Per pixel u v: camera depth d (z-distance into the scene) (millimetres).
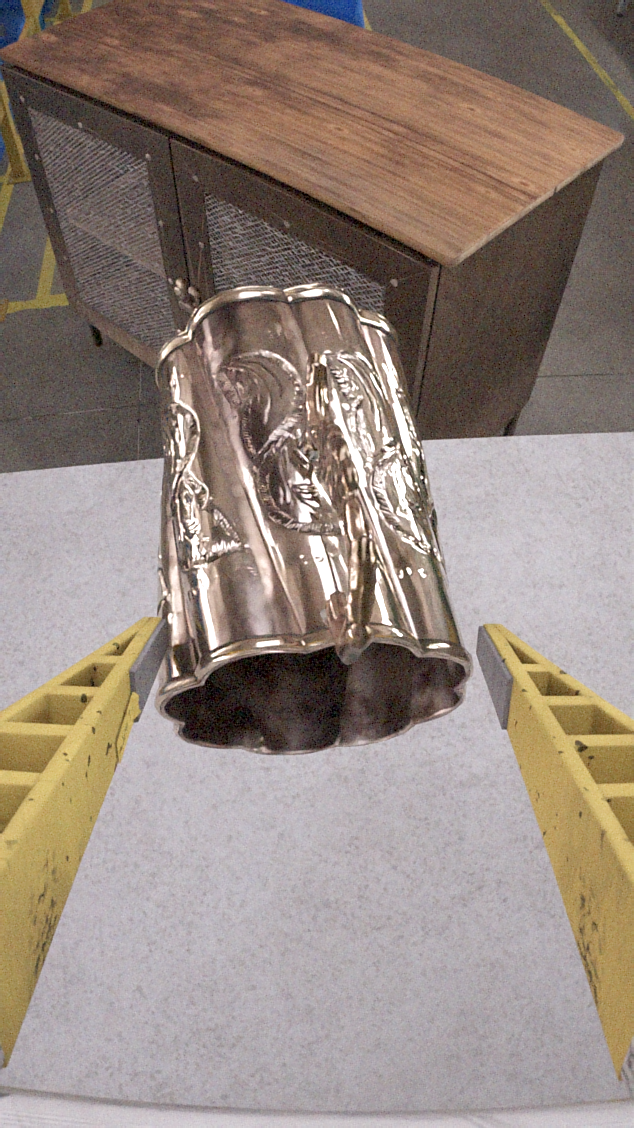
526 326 1343
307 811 552
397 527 170
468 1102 453
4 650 610
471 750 574
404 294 994
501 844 540
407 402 205
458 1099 455
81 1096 59
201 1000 486
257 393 179
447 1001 487
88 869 528
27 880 86
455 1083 460
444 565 192
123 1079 459
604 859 87
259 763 569
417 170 1008
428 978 494
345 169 1006
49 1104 50
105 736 122
